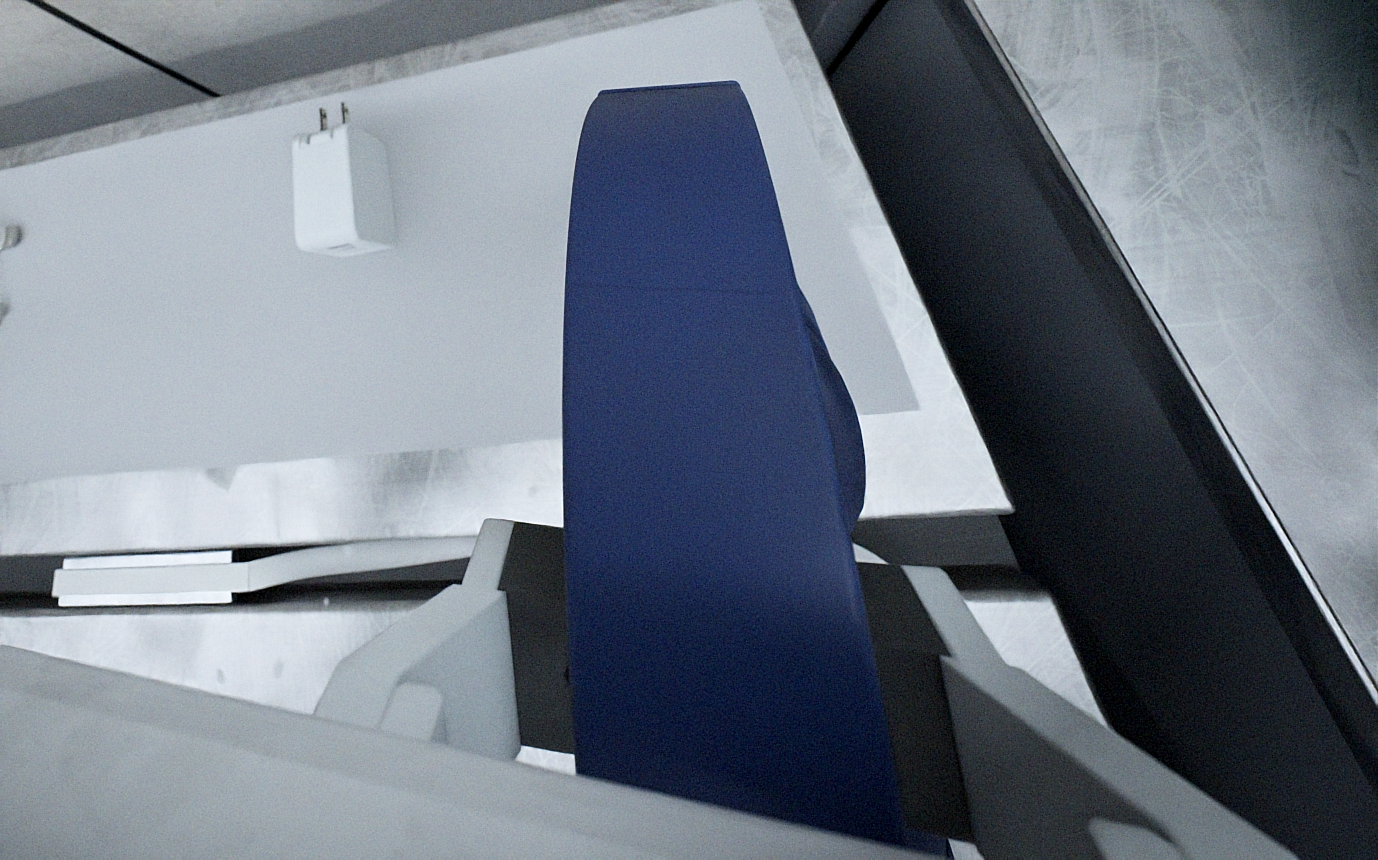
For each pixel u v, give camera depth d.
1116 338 0.366
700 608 0.071
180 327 0.423
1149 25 0.292
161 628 0.356
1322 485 0.222
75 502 0.401
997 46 0.308
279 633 0.337
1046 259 0.411
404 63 0.455
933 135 0.515
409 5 0.571
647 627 0.072
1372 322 0.234
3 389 0.447
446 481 0.341
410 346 0.372
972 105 0.450
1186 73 0.281
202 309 0.423
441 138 0.419
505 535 0.096
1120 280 0.264
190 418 0.396
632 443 0.080
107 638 0.363
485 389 0.350
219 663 0.340
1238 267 0.251
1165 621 0.386
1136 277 0.259
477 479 0.337
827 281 0.321
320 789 0.054
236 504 0.370
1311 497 0.222
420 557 0.344
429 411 0.355
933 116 0.507
